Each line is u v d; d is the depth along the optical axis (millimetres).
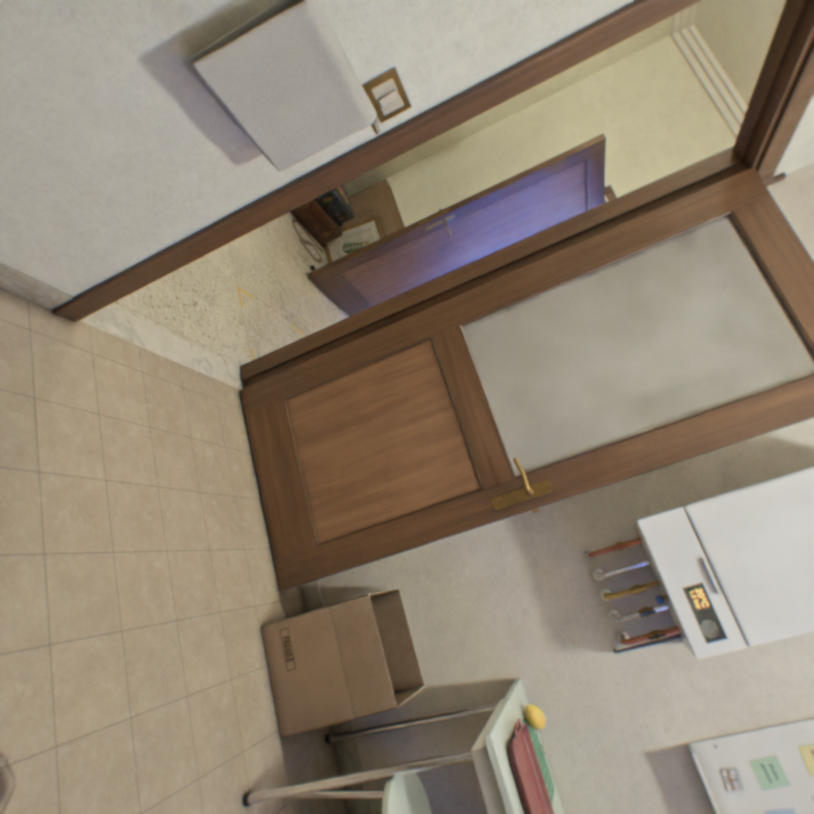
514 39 1180
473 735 1927
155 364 1913
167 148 1188
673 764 1721
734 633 1516
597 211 2083
